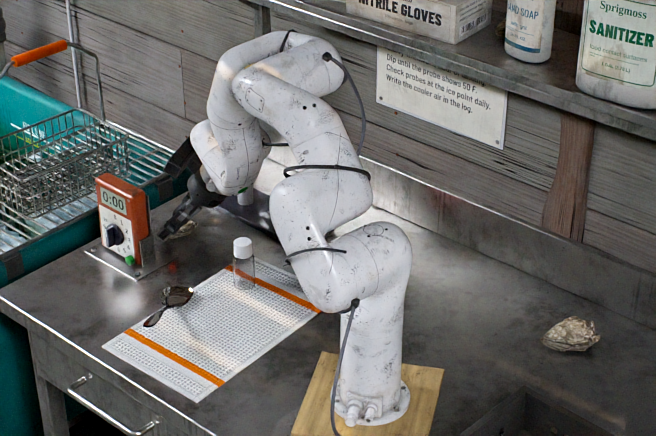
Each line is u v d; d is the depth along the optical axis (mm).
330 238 2356
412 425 1884
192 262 2289
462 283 2224
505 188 2342
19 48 3326
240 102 1817
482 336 2090
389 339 1825
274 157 2609
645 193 2128
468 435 1774
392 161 2521
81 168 2883
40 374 2275
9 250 2412
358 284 1722
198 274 2255
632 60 1712
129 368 2023
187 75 2871
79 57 3147
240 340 2080
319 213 1713
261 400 1952
